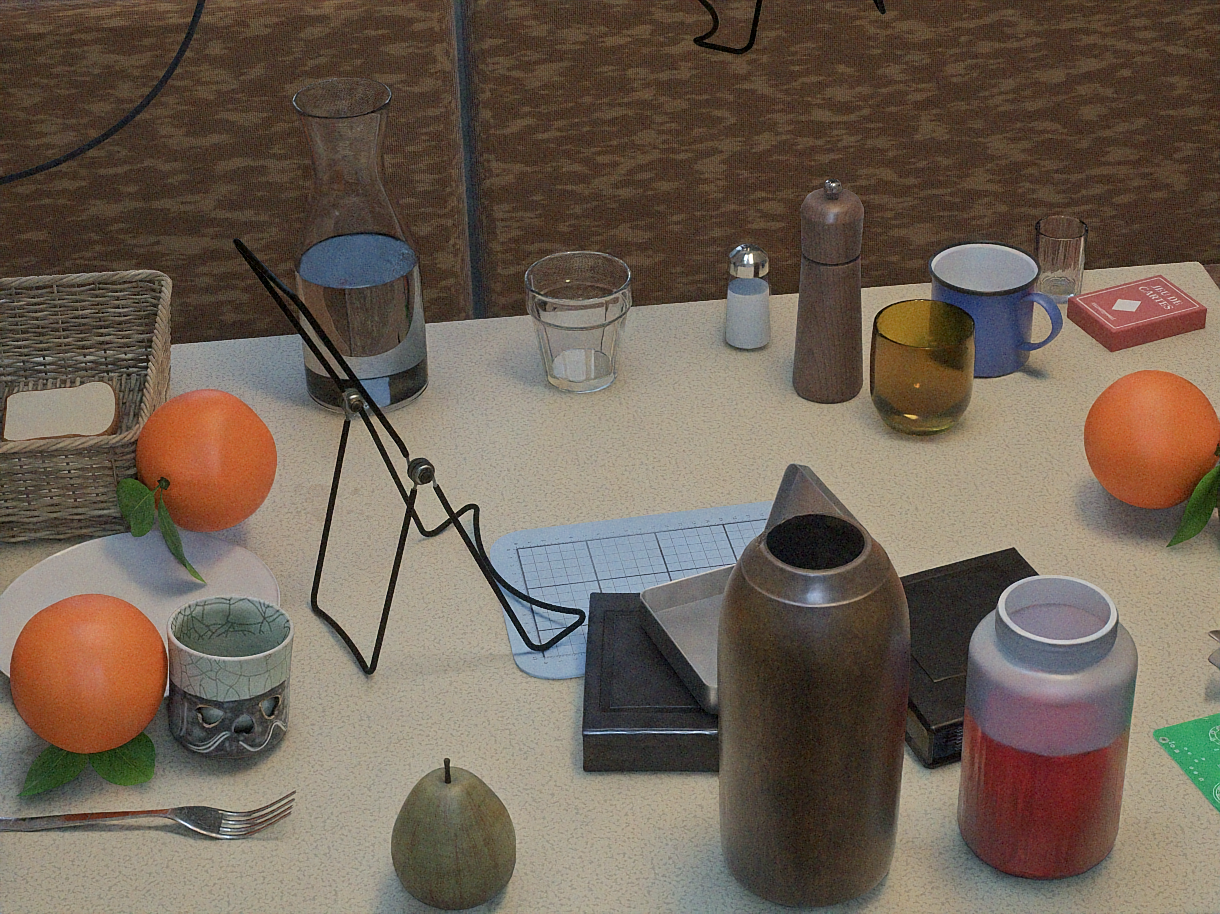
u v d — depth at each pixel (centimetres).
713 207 258.2
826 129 254.8
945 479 178.1
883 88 253.1
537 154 252.4
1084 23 251.8
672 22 246.3
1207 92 257.9
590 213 256.8
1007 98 255.4
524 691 158.0
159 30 240.0
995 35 251.4
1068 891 140.5
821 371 186.1
